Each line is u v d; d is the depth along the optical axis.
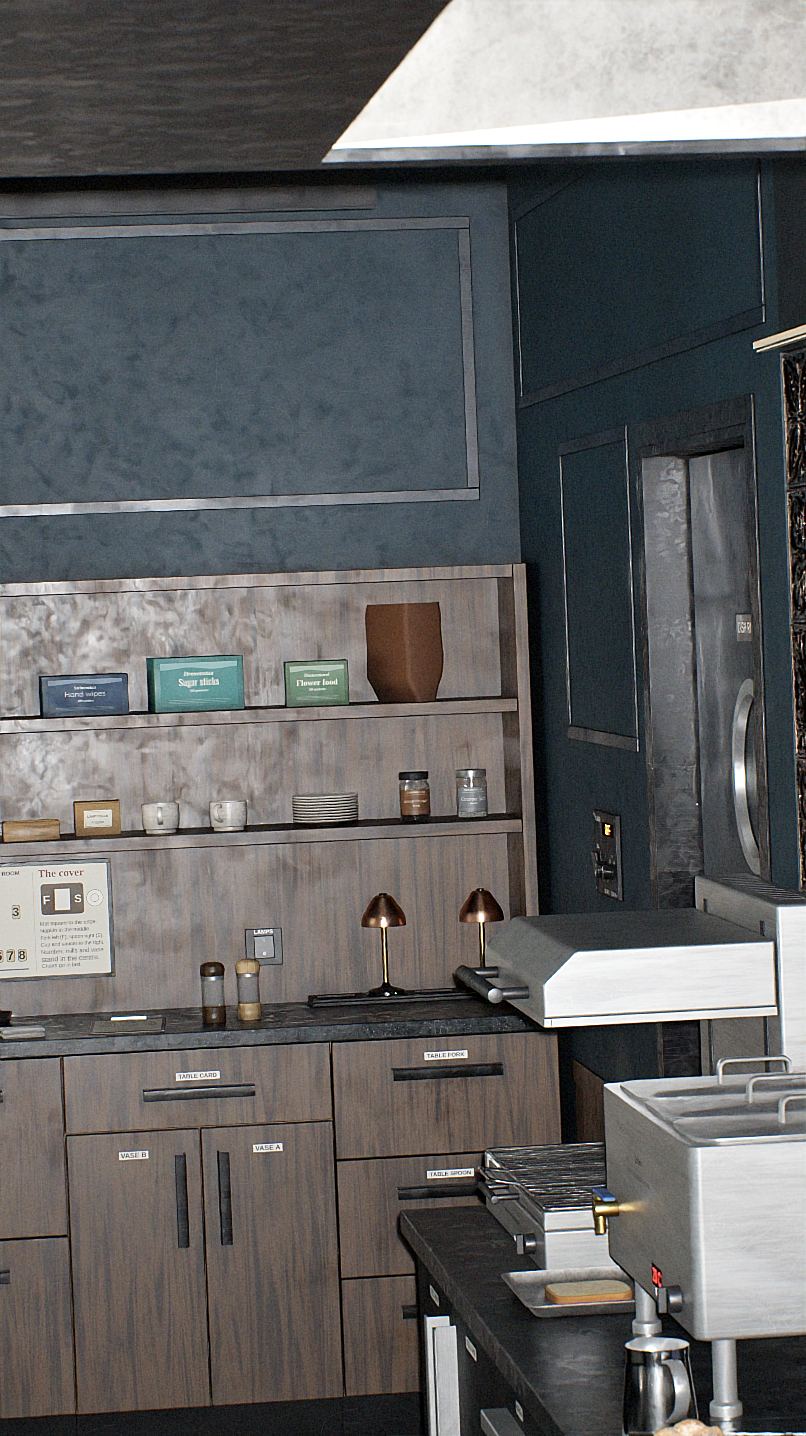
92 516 8.371
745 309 5.999
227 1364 7.977
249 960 8.124
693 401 6.449
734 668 6.588
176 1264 7.958
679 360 6.557
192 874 8.404
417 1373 8.028
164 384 8.382
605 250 7.241
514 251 8.353
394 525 8.455
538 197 7.986
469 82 3.014
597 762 7.584
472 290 8.462
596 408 7.418
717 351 6.231
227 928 8.417
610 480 7.295
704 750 6.886
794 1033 5.162
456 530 8.472
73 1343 7.958
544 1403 4.329
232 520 8.409
